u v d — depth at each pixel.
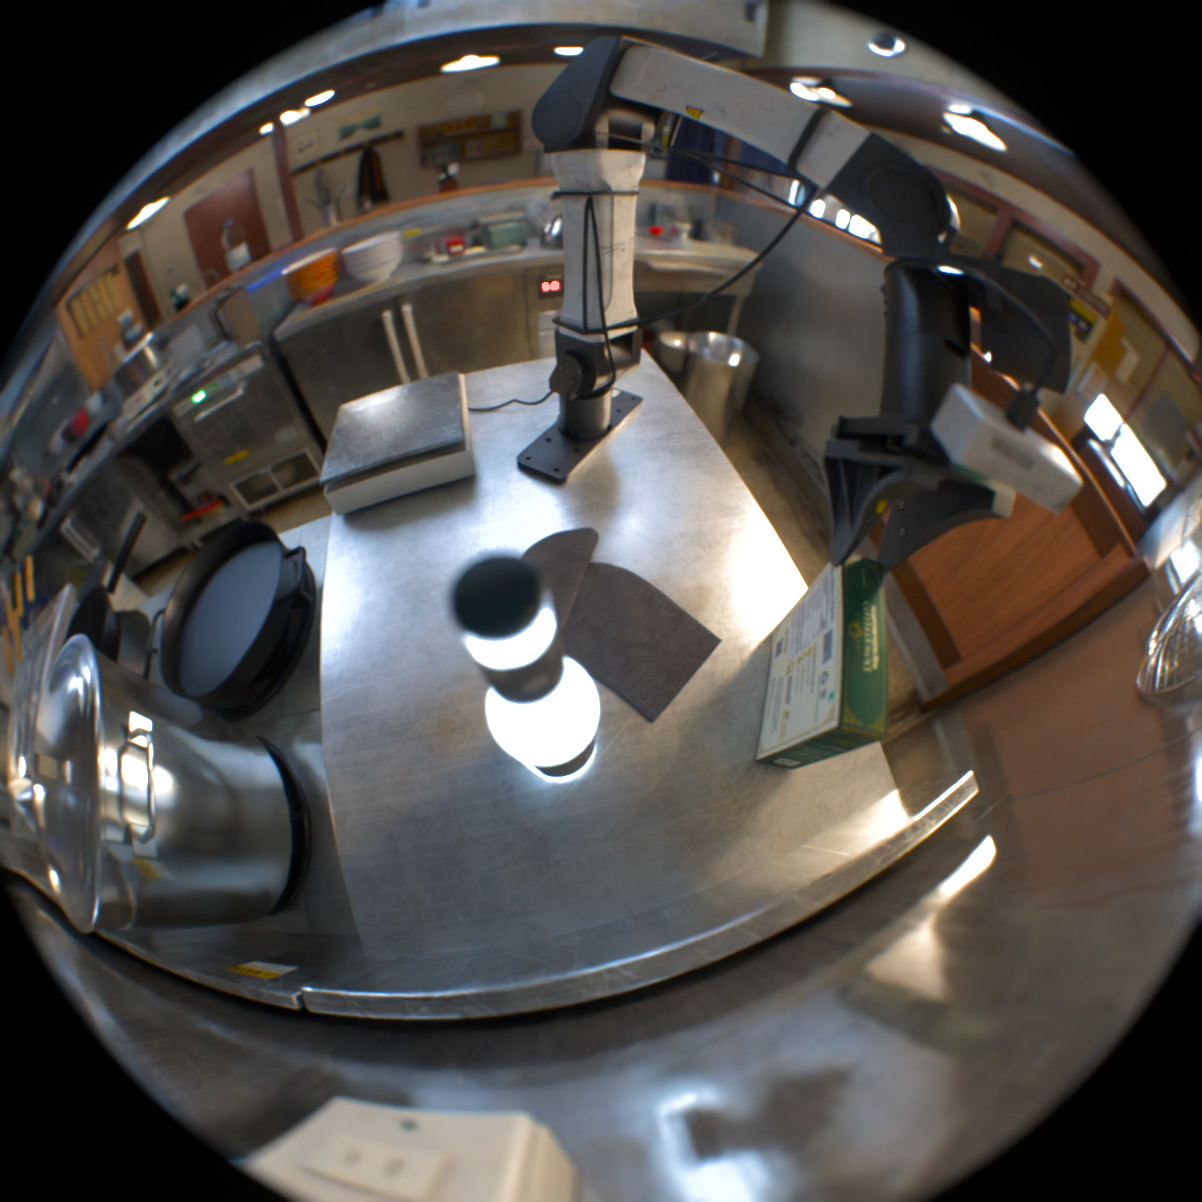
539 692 0.145
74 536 0.677
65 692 0.109
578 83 0.096
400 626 0.358
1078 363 0.775
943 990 0.073
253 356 0.792
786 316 1.239
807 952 0.166
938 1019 0.059
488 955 0.218
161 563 1.302
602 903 0.265
